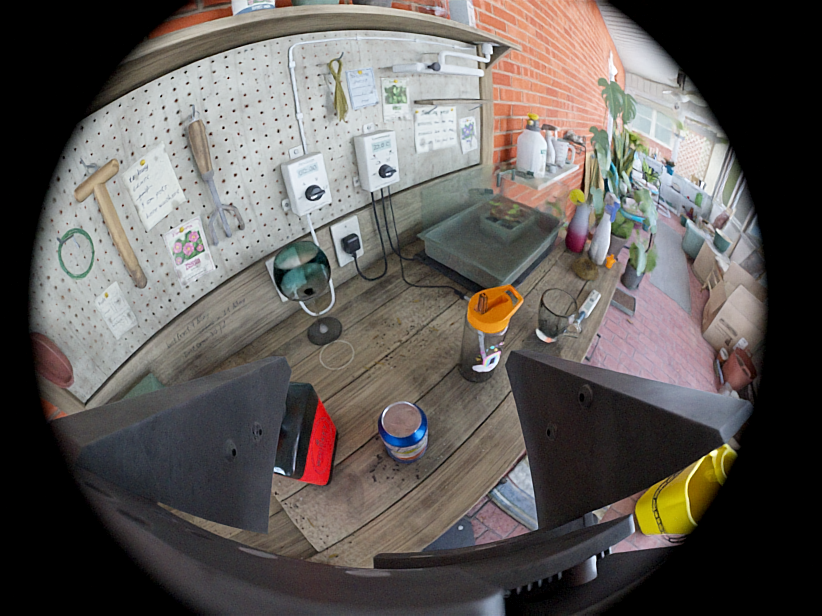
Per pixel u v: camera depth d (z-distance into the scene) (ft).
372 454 1.343
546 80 2.949
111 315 0.995
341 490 1.199
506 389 1.536
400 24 1.101
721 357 3.263
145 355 1.282
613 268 2.212
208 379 0.211
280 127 1.329
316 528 1.033
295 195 1.552
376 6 0.789
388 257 2.513
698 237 5.988
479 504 3.215
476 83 2.067
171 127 0.827
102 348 1.049
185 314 1.451
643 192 5.286
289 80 1.151
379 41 1.279
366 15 0.843
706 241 5.171
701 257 5.539
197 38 0.440
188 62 0.629
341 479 1.245
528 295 2.051
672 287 5.698
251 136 1.239
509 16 1.714
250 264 1.702
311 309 2.135
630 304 5.320
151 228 1.046
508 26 1.835
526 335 1.792
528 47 2.258
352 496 1.175
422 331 1.902
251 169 1.366
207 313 1.577
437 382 1.628
